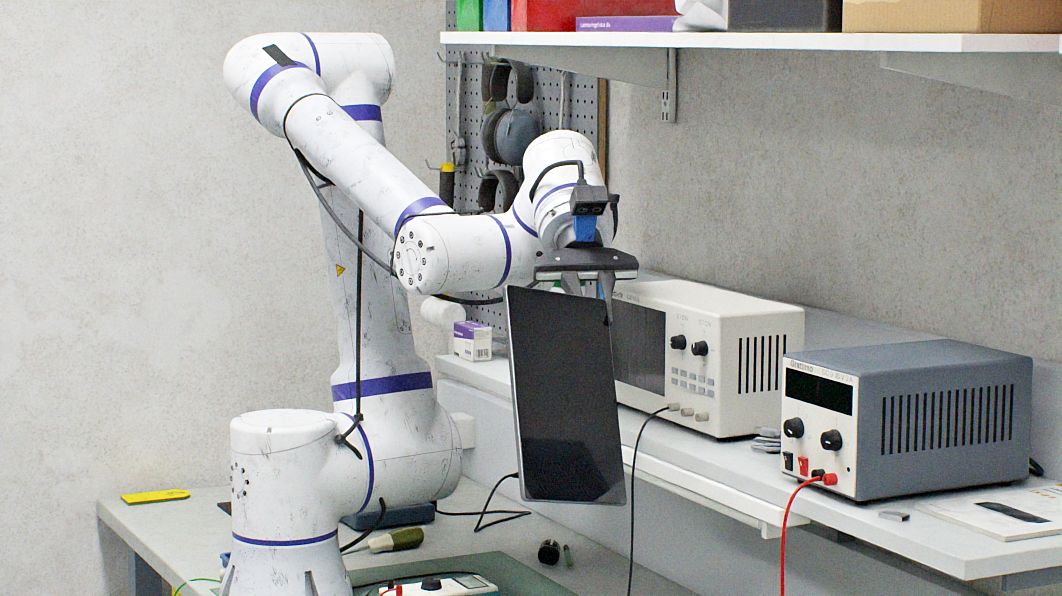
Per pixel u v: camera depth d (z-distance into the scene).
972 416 2.090
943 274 2.389
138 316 3.510
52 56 3.380
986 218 2.309
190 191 3.525
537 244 2.518
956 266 2.365
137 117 3.463
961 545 1.897
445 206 2.534
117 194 3.464
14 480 3.445
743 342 2.351
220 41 3.515
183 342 3.555
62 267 3.436
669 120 2.942
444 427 2.914
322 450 2.768
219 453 3.615
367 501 2.840
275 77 2.777
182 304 3.545
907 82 2.431
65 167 3.415
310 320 3.664
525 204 2.504
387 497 2.861
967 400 2.085
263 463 2.742
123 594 3.564
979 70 2.015
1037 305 2.236
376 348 2.887
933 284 2.408
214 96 3.523
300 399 3.675
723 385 2.345
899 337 2.422
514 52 2.816
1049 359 2.223
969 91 2.323
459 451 2.916
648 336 2.489
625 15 2.772
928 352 2.148
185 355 3.560
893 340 2.434
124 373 3.512
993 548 1.886
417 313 3.764
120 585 3.559
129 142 3.462
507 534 3.257
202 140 3.523
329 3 3.601
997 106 2.278
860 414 2.023
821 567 2.610
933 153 2.392
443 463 2.899
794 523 2.136
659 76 2.932
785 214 2.698
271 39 2.859
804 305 2.654
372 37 2.970
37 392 3.444
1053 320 2.213
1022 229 2.251
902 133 2.446
